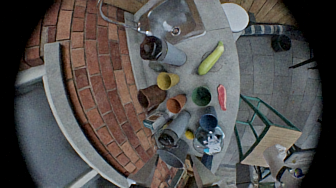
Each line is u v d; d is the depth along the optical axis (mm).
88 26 150
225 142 395
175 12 315
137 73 480
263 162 253
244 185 607
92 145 237
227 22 159
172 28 419
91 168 250
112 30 279
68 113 155
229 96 303
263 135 254
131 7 274
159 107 588
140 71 500
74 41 127
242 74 749
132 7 277
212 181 61
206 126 325
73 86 182
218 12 150
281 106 432
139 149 519
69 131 151
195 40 279
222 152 432
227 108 329
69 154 476
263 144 253
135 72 465
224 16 149
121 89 415
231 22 264
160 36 429
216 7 138
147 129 602
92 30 180
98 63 277
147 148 593
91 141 254
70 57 142
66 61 128
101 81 304
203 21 210
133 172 438
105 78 322
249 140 943
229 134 364
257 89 670
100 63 284
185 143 575
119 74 393
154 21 360
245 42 524
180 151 490
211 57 249
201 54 298
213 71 304
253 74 644
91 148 226
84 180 169
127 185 340
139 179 71
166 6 254
